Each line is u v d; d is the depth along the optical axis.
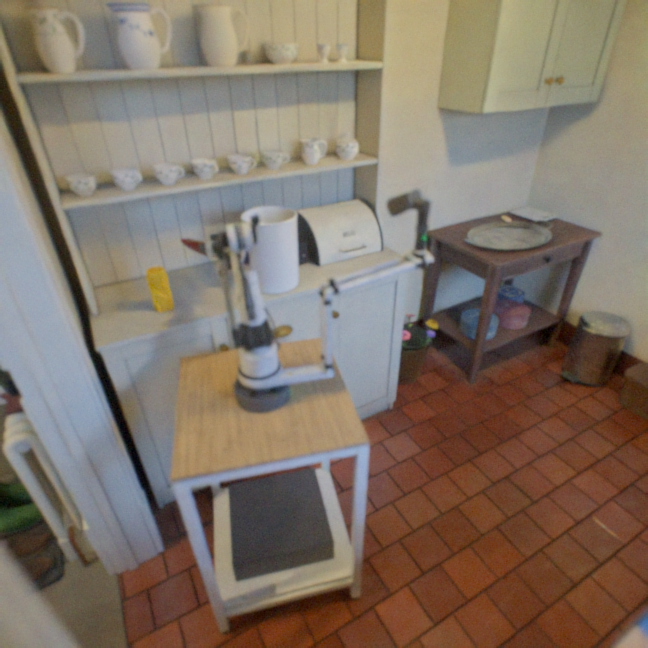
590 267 2.526
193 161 1.571
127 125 1.477
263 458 1.056
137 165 1.549
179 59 1.460
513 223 2.456
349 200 2.057
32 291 1.030
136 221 1.637
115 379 1.442
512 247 2.199
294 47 1.480
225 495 1.734
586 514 1.808
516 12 1.730
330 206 1.918
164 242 1.725
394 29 1.819
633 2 2.000
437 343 2.850
